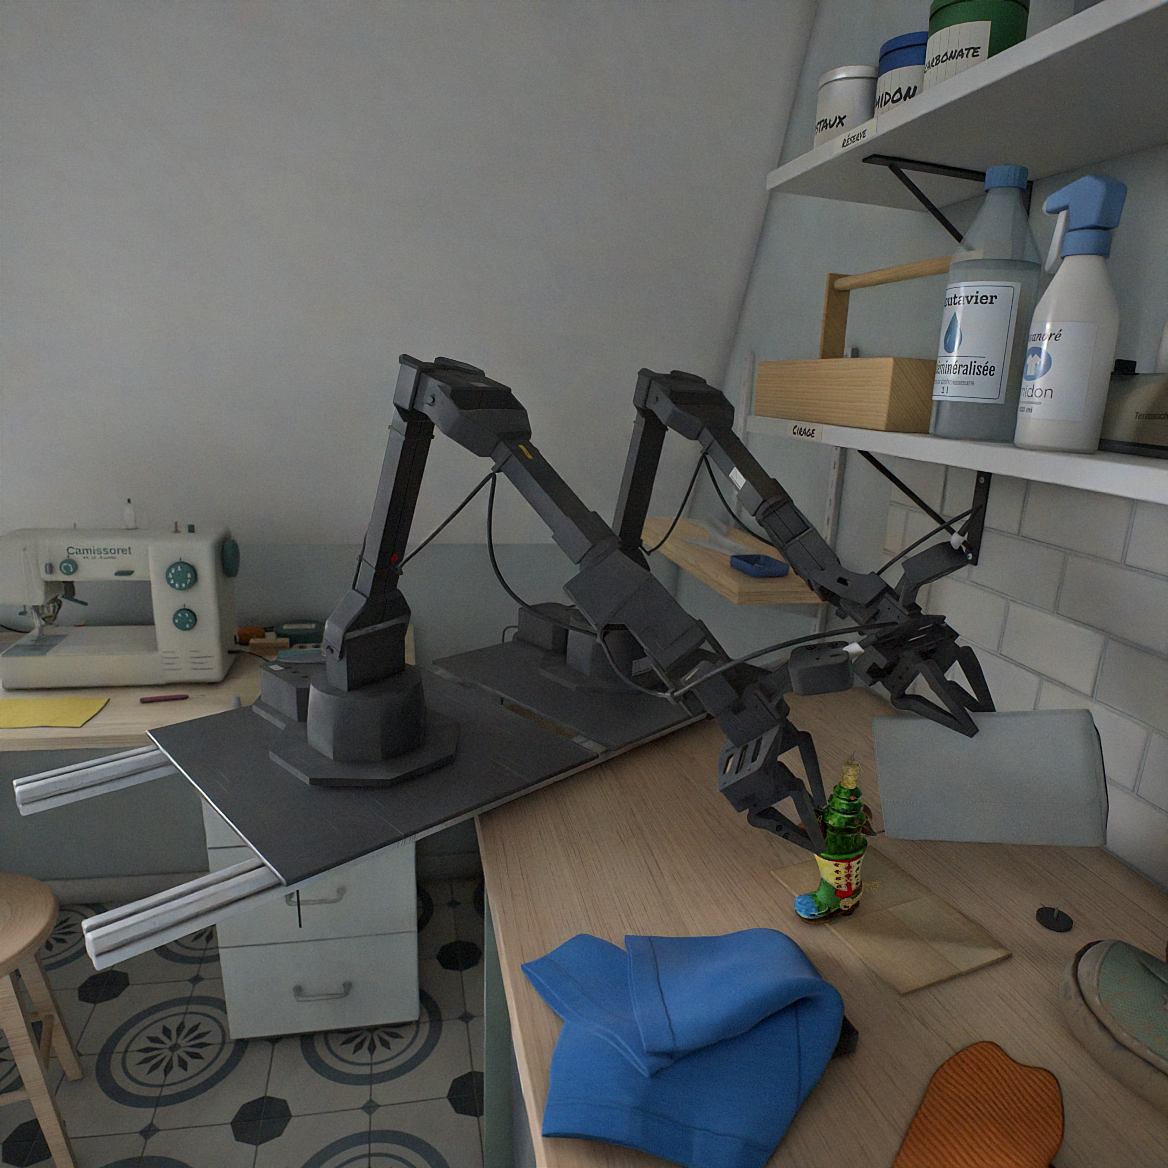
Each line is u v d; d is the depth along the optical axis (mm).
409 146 1381
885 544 1199
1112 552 800
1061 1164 457
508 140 1405
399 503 803
